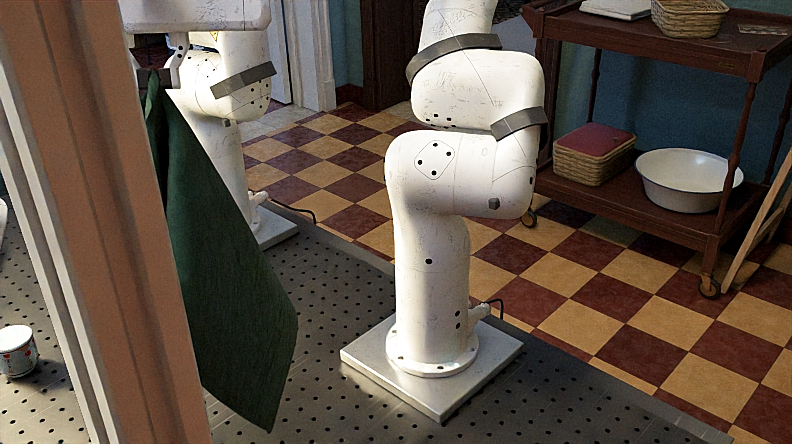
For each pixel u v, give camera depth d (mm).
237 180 1195
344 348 985
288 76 3793
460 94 829
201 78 1073
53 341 1040
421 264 864
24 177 128
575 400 918
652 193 2417
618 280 2418
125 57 122
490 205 795
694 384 1993
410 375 937
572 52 2869
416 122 3615
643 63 2689
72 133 120
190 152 634
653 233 2363
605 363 2070
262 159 3281
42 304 1116
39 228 134
